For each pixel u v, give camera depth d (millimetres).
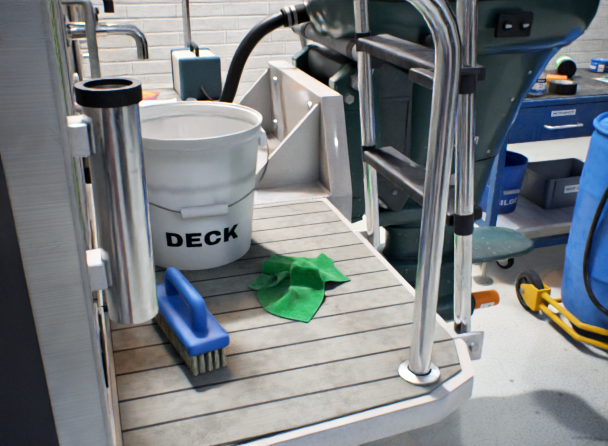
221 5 4337
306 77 1821
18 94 523
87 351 661
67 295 623
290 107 1874
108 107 587
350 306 1147
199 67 2464
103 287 665
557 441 2252
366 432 900
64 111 551
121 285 664
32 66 516
